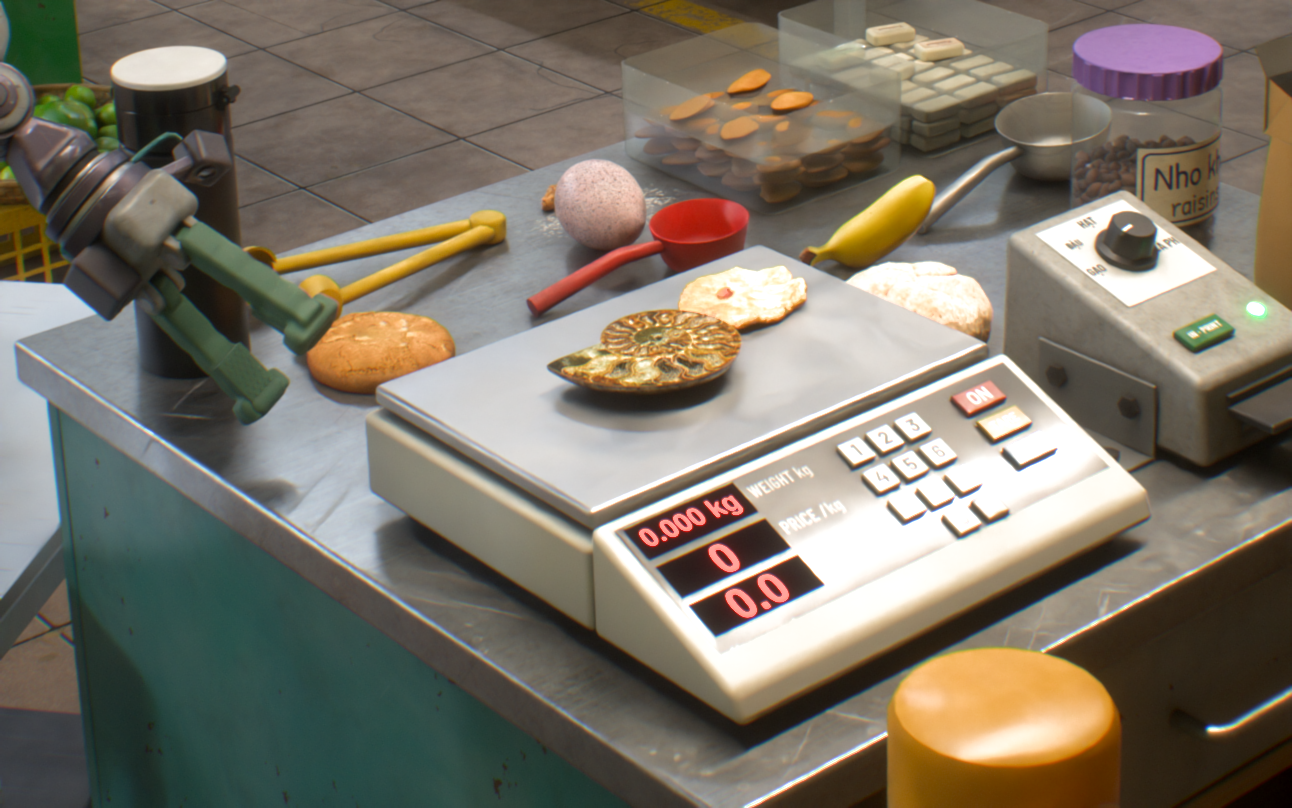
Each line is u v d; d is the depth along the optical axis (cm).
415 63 480.0
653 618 137.2
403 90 467.4
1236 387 158.5
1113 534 149.4
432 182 428.1
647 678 140.3
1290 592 156.7
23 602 185.8
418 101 462.2
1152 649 149.3
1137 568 149.0
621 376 151.2
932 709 94.8
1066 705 94.8
